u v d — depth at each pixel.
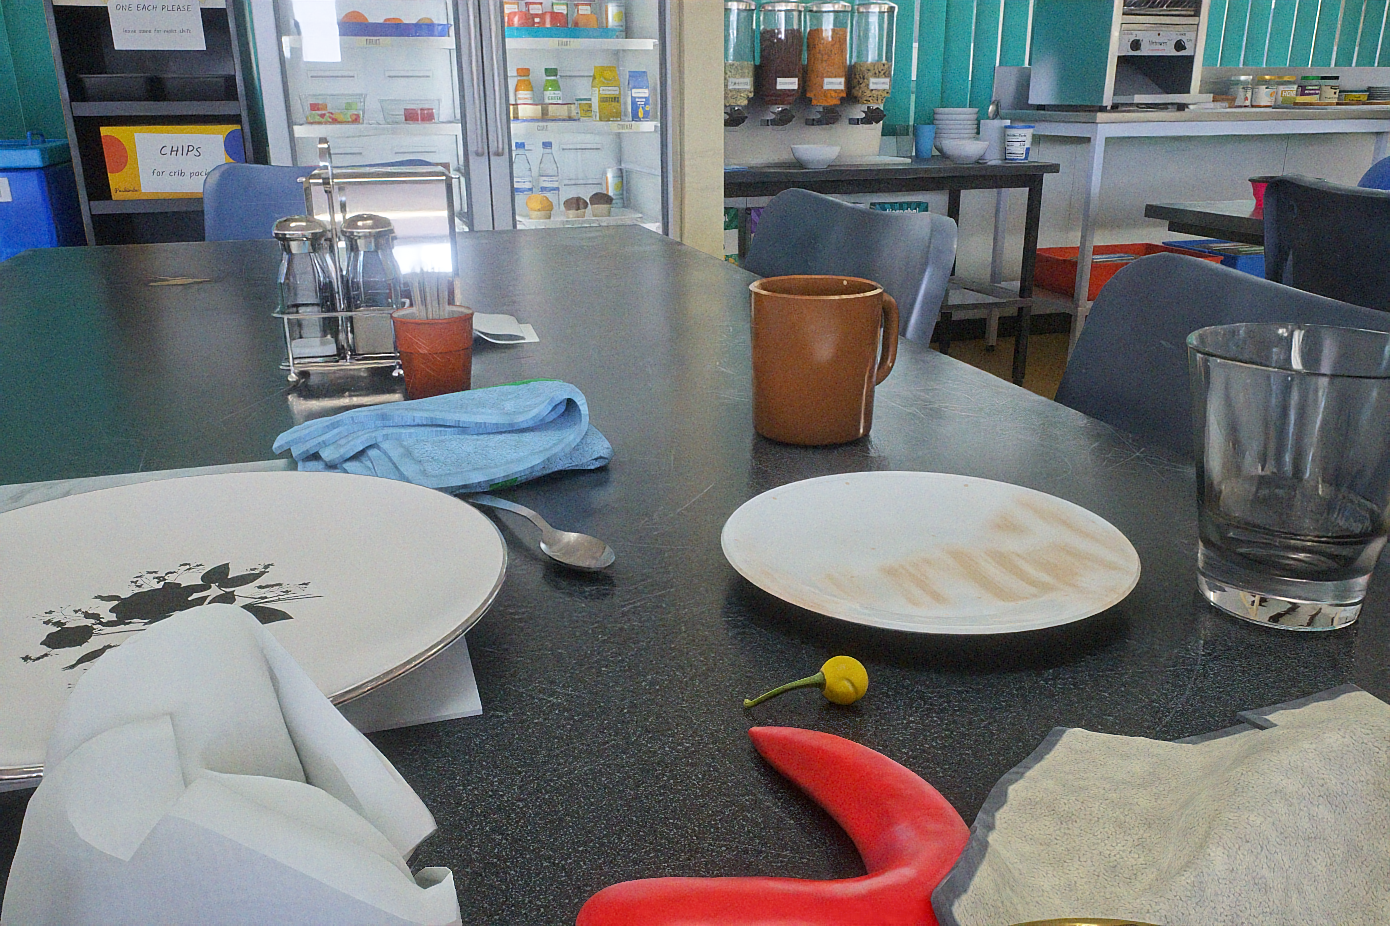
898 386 0.807
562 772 0.350
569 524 0.552
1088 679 0.404
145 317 1.073
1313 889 0.266
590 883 0.301
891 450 0.663
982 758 0.356
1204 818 0.272
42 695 0.377
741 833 0.321
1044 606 0.436
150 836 0.218
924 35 3.881
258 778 0.244
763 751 0.350
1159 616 0.452
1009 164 3.411
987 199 4.250
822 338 0.641
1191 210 1.988
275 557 0.489
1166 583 0.482
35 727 0.355
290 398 0.783
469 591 0.424
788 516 0.527
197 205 2.767
